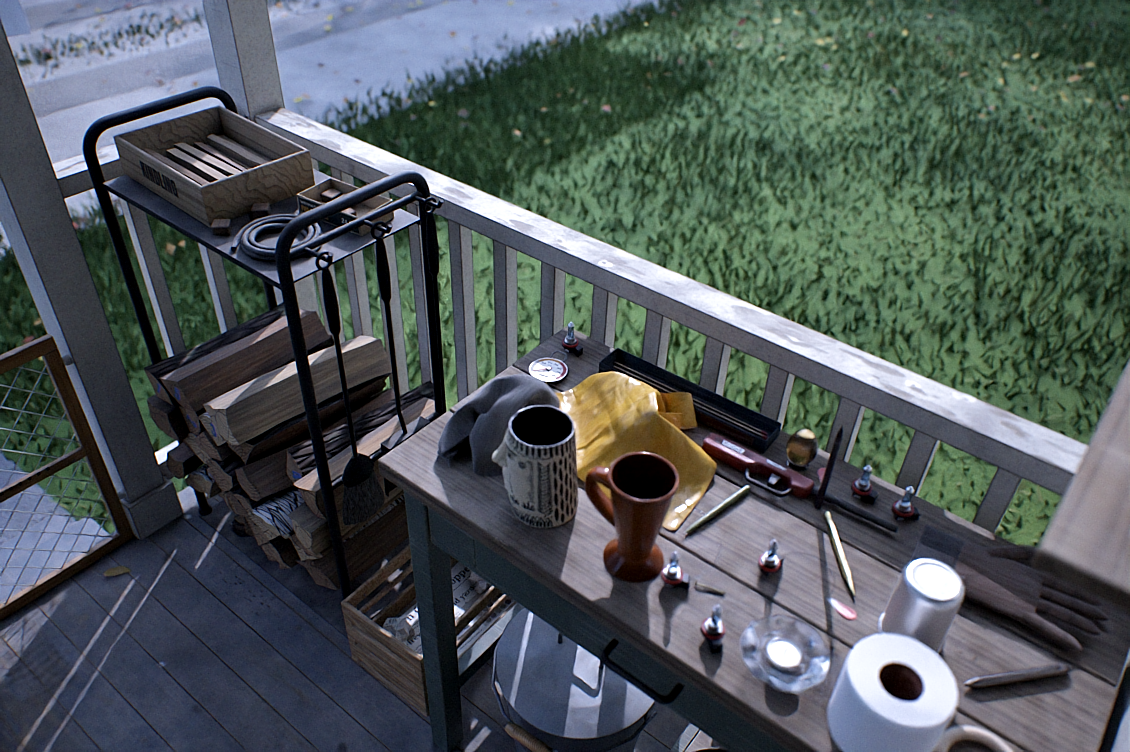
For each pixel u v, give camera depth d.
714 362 1.430
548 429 1.171
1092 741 0.957
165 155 1.705
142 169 1.597
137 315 1.816
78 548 2.328
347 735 1.754
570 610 1.168
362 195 1.408
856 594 1.101
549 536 1.157
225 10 1.764
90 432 1.913
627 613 1.066
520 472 1.117
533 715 1.502
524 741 1.512
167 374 1.850
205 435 1.830
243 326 2.019
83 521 2.401
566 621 1.189
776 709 0.973
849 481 1.258
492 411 1.221
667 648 1.029
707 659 1.020
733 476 1.257
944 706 0.877
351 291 2.030
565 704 1.510
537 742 1.507
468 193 1.653
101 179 1.631
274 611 1.977
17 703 1.781
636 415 1.248
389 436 1.824
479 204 1.620
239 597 2.004
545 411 1.150
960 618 1.078
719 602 1.084
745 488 1.226
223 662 1.876
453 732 1.704
